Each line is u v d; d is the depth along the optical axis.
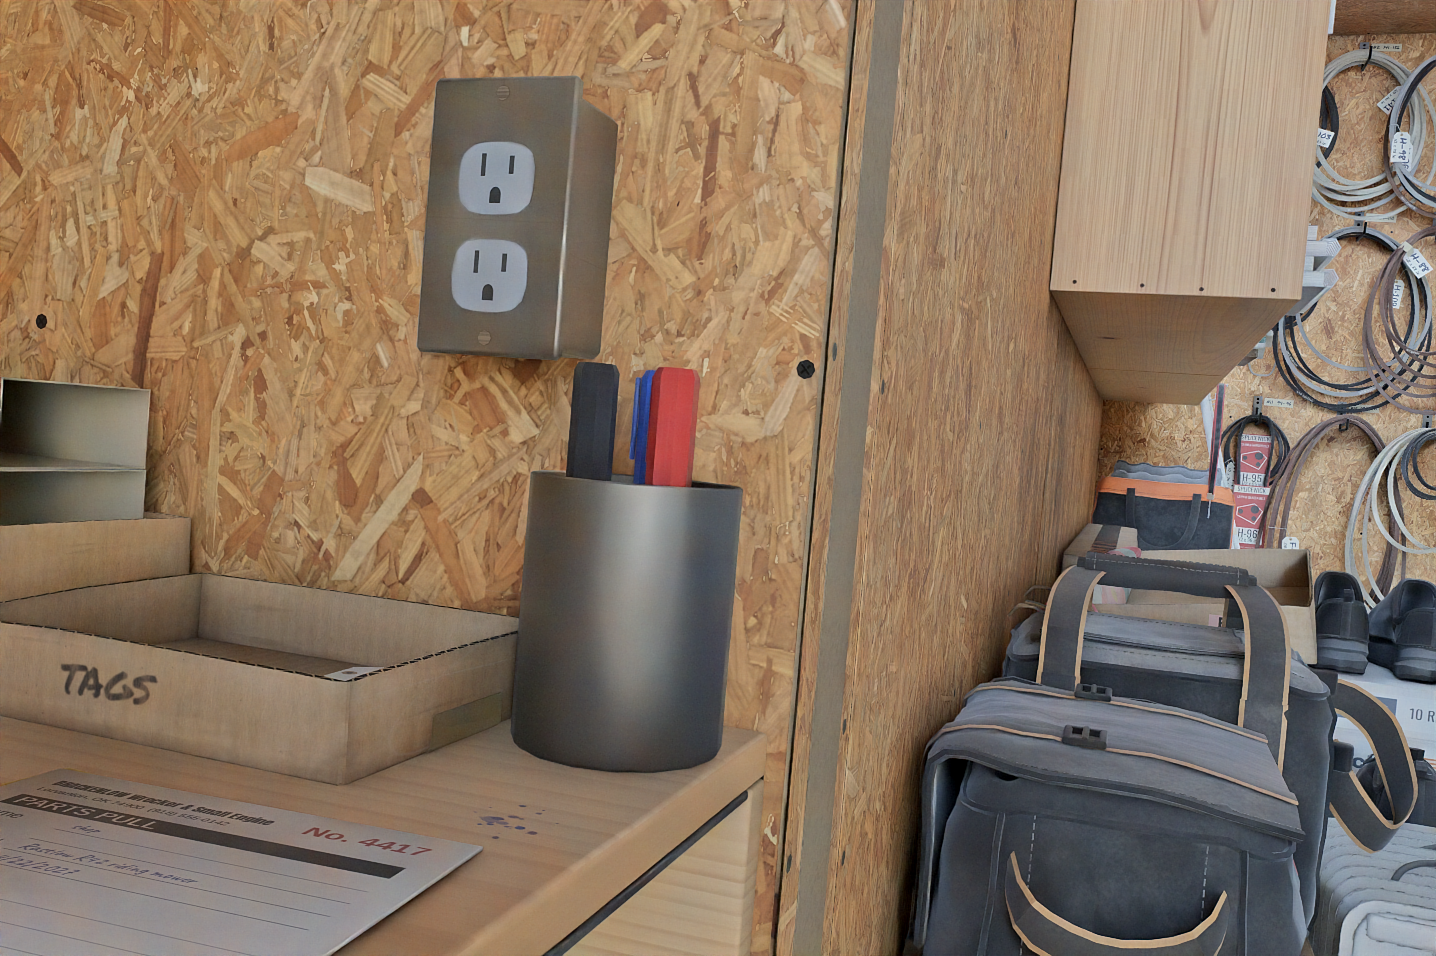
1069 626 1.089
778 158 0.496
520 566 0.536
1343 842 1.377
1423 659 1.833
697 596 0.425
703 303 0.507
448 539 0.548
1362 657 1.856
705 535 0.425
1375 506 3.527
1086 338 2.040
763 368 0.498
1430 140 3.722
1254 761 0.808
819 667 0.526
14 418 0.598
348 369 0.565
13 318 0.633
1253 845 0.686
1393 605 1.928
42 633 0.418
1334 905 1.248
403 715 0.407
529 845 0.340
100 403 0.583
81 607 0.503
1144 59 1.463
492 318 0.485
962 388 0.869
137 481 0.571
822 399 0.504
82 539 0.519
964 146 0.778
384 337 0.558
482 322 0.487
